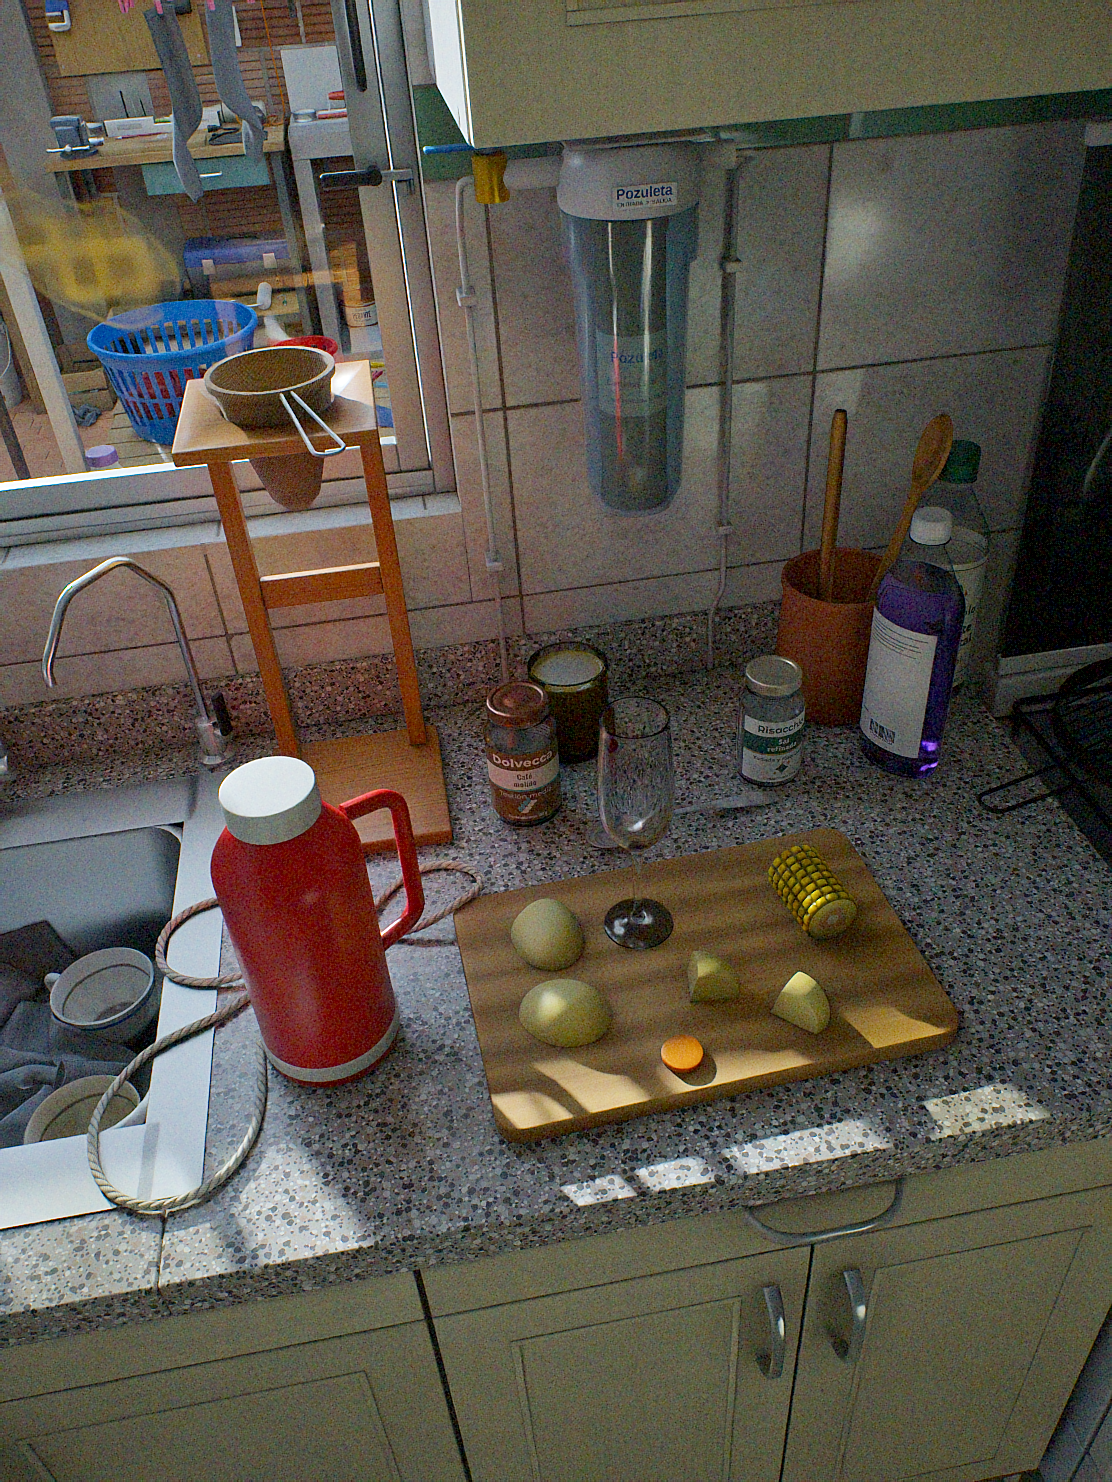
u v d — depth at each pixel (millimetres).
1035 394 1200
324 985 832
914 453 1216
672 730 1232
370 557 1182
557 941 957
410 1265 818
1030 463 1247
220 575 1166
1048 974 951
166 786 1200
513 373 1095
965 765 1162
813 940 969
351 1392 998
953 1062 889
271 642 1109
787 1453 1233
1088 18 707
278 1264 792
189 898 1070
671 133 905
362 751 1205
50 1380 907
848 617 1135
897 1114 857
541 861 1086
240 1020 958
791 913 994
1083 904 1009
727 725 1233
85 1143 872
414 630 1241
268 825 762
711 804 1119
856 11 683
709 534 1232
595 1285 966
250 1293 805
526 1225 813
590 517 1197
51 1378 906
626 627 1265
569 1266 937
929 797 1127
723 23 675
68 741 1231
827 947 962
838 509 1118
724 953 963
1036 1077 875
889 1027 896
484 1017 924
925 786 1140
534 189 1003
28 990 1181
